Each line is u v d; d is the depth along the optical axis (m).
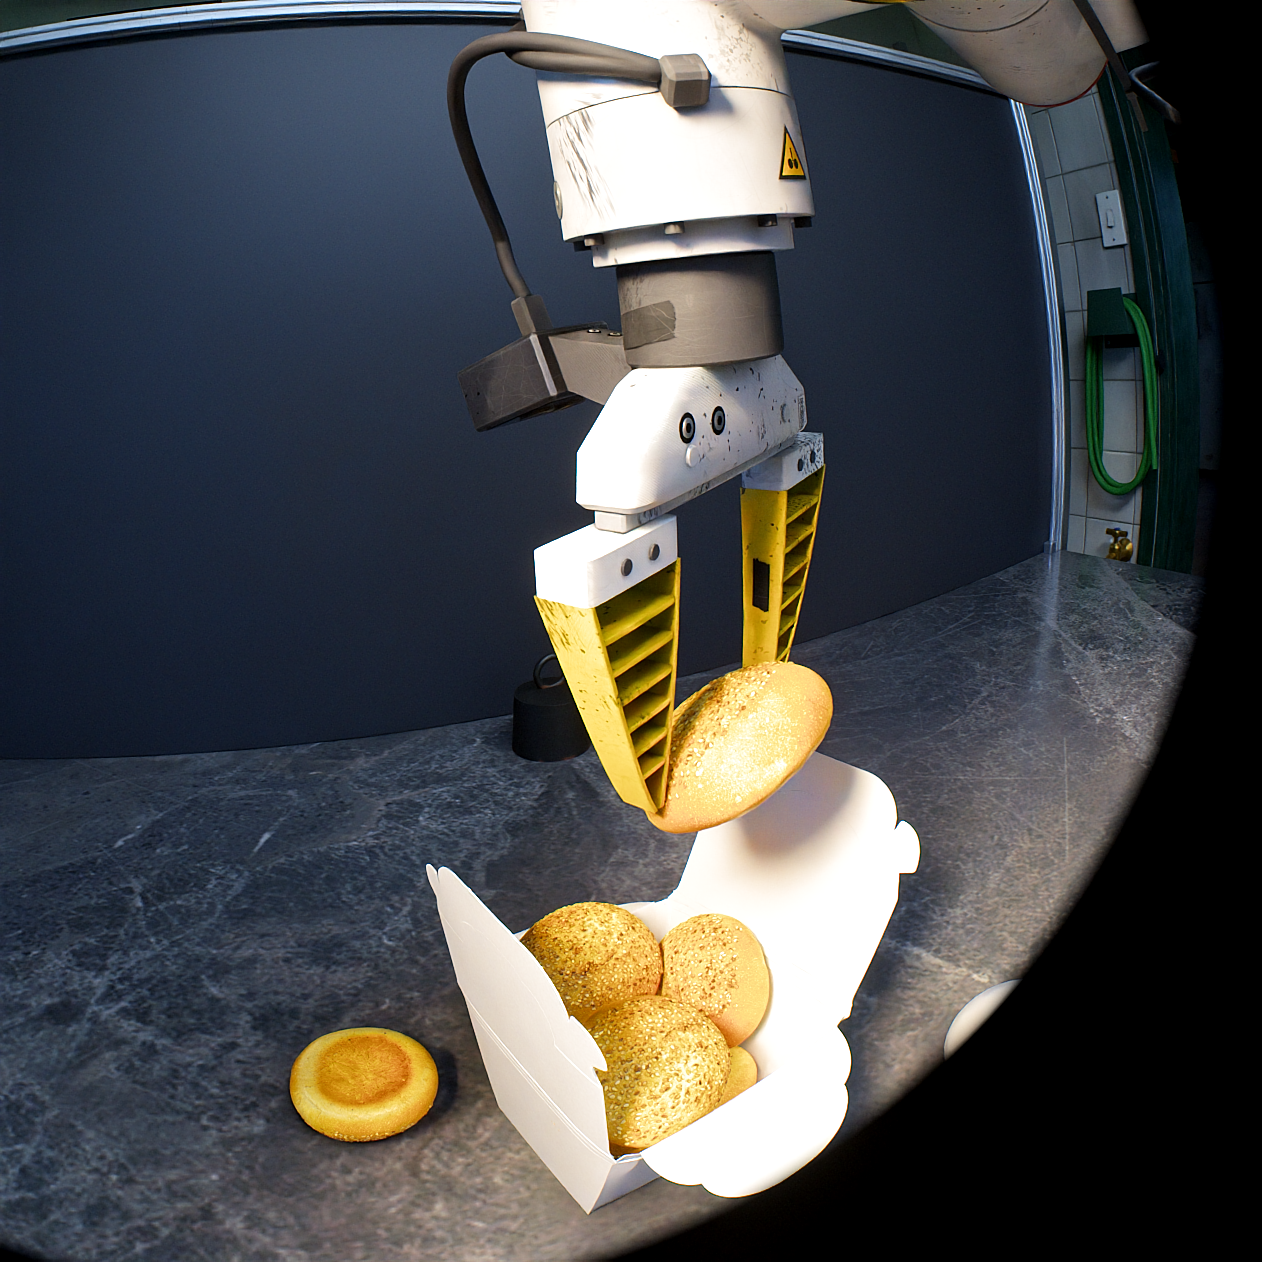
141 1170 0.240
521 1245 0.178
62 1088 0.297
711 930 0.270
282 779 0.708
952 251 0.850
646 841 0.512
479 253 0.793
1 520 0.759
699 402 0.201
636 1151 0.180
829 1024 0.204
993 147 0.860
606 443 0.198
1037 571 0.816
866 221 0.835
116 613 0.769
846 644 0.793
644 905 0.324
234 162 0.772
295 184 0.777
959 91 0.853
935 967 0.265
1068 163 1.098
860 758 0.538
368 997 0.385
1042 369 0.873
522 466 0.800
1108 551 1.064
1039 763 0.409
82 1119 0.274
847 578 0.839
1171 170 0.876
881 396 0.839
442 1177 0.231
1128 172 0.915
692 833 0.507
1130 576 0.662
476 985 0.254
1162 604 0.545
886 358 0.839
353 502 0.786
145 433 0.769
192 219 0.770
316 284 0.781
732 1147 0.156
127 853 0.576
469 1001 0.272
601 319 0.805
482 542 0.798
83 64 0.758
